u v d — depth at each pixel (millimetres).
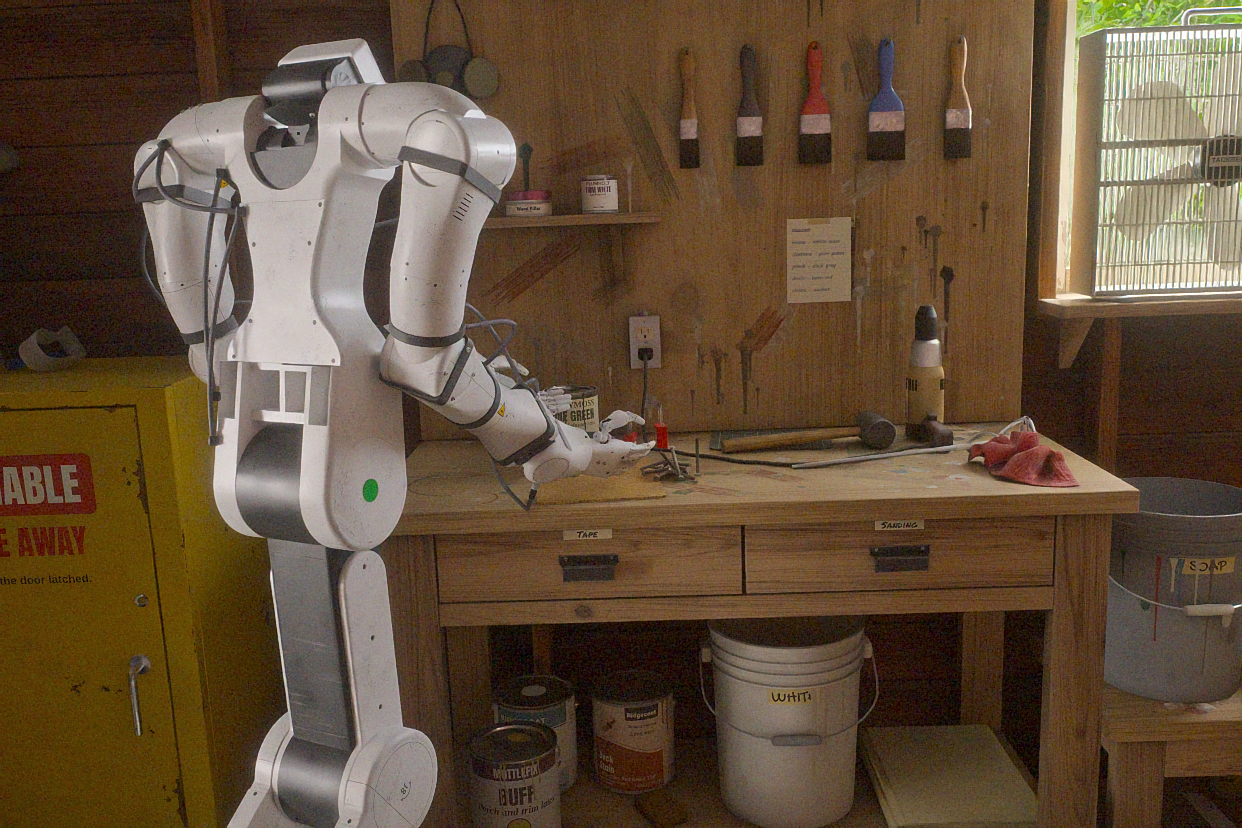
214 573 2078
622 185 2244
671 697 2242
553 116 2220
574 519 1792
